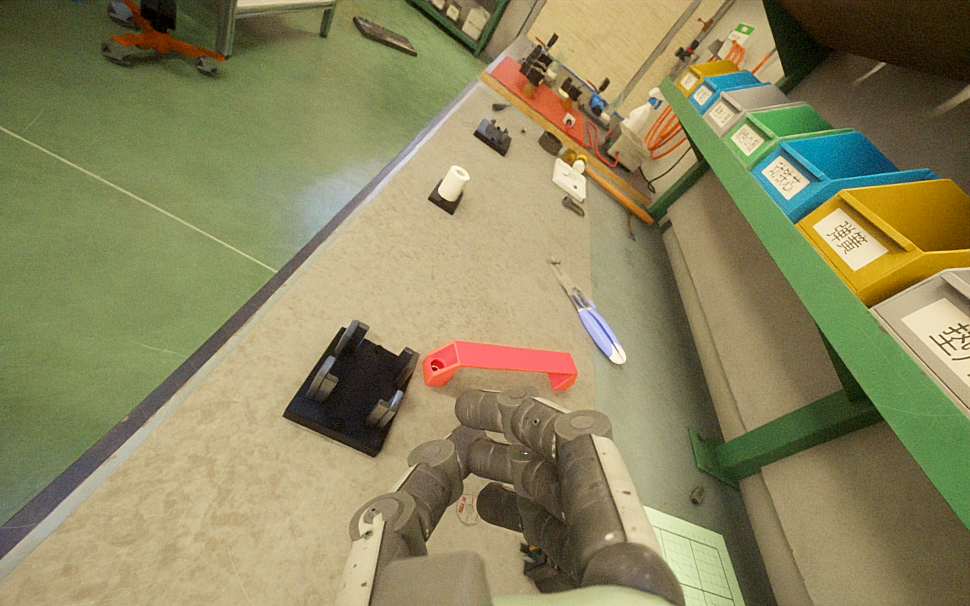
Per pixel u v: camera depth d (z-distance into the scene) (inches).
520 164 36.38
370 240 19.50
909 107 27.74
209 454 10.94
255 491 10.99
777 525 23.16
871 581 17.29
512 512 6.40
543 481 5.53
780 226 17.36
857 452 19.85
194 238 49.01
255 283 49.82
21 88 49.14
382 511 5.17
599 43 81.39
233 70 72.95
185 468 10.50
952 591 15.53
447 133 31.76
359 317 16.40
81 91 53.17
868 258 14.07
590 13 78.63
